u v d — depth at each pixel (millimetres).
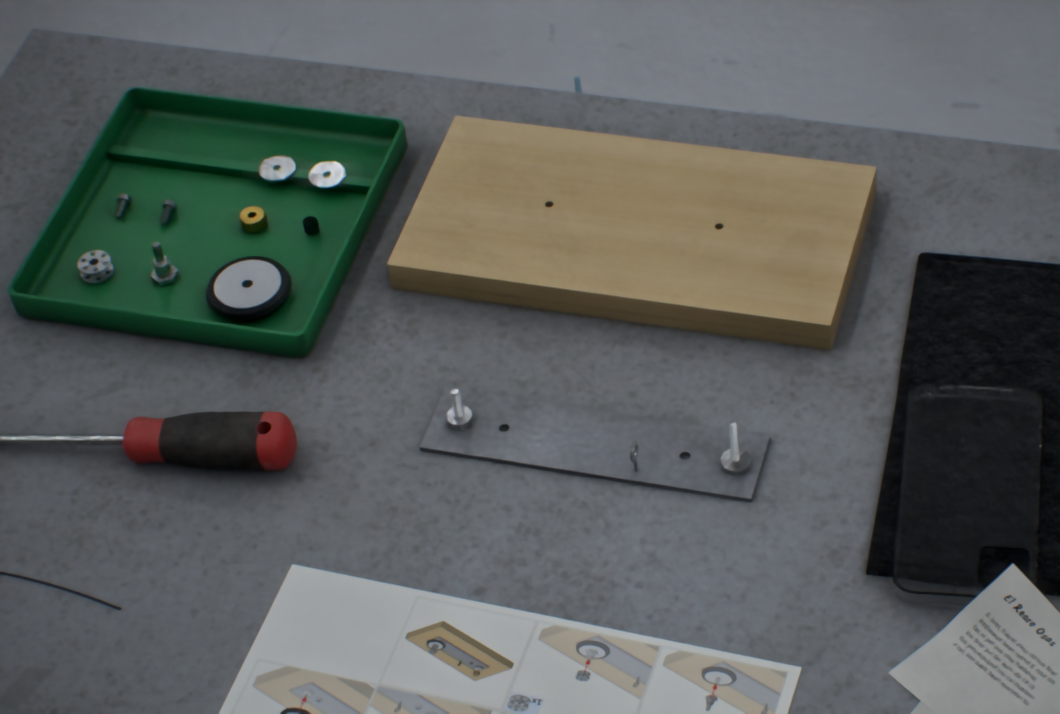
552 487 1402
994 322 1455
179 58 1692
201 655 1342
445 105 1635
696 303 1462
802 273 1472
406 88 1651
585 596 1347
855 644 1310
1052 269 1480
